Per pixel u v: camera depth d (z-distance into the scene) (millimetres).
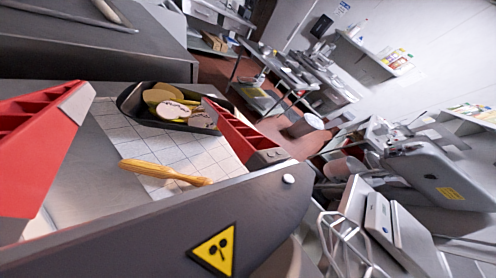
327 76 2593
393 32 1918
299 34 2706
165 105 331
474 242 621
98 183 231
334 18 2246
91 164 242
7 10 281
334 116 3101
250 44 1323
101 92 329
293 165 63
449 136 1137
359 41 2081
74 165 231
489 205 669
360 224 500
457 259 599
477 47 1572
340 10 2150
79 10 381
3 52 272
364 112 2666
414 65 1828
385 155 934
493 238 619
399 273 445
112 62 381
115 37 385
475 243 633
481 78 1656
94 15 398
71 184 216
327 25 2272
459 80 1766
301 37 2710
